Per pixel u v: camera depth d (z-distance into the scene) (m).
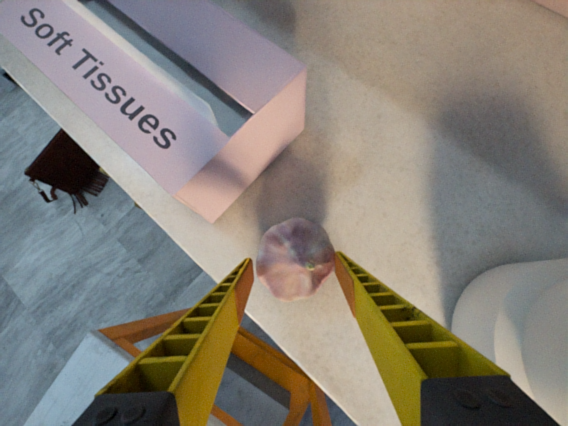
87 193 1.112
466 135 0.220
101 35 0.178
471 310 0.164
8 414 0.907
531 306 0.138
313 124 0.231
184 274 1.000
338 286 0.194
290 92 0.169
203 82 0.188
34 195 1.123
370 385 0.176
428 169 0.214
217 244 0.207
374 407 0.173
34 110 1.241
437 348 0.070
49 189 1.127
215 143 0.151
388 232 0.202
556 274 0.143
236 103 0.182
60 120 0.247
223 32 0.173
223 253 0.205
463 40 0.245
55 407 0.321
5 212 1.110
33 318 0.988
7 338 0.974
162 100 0.161
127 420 0.054
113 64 0.171
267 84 0.160
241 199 0.216
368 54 0.247
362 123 0.228
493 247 0.195
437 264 0.194
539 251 0.193
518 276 0.150
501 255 0.193
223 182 0.180
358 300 0.115
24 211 1.106
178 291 0.984
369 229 0.204
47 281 1.022
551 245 0.193
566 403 0.112
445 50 0.243
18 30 0.184
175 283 0.993
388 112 0.230
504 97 0.227
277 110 0.171
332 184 0.215
